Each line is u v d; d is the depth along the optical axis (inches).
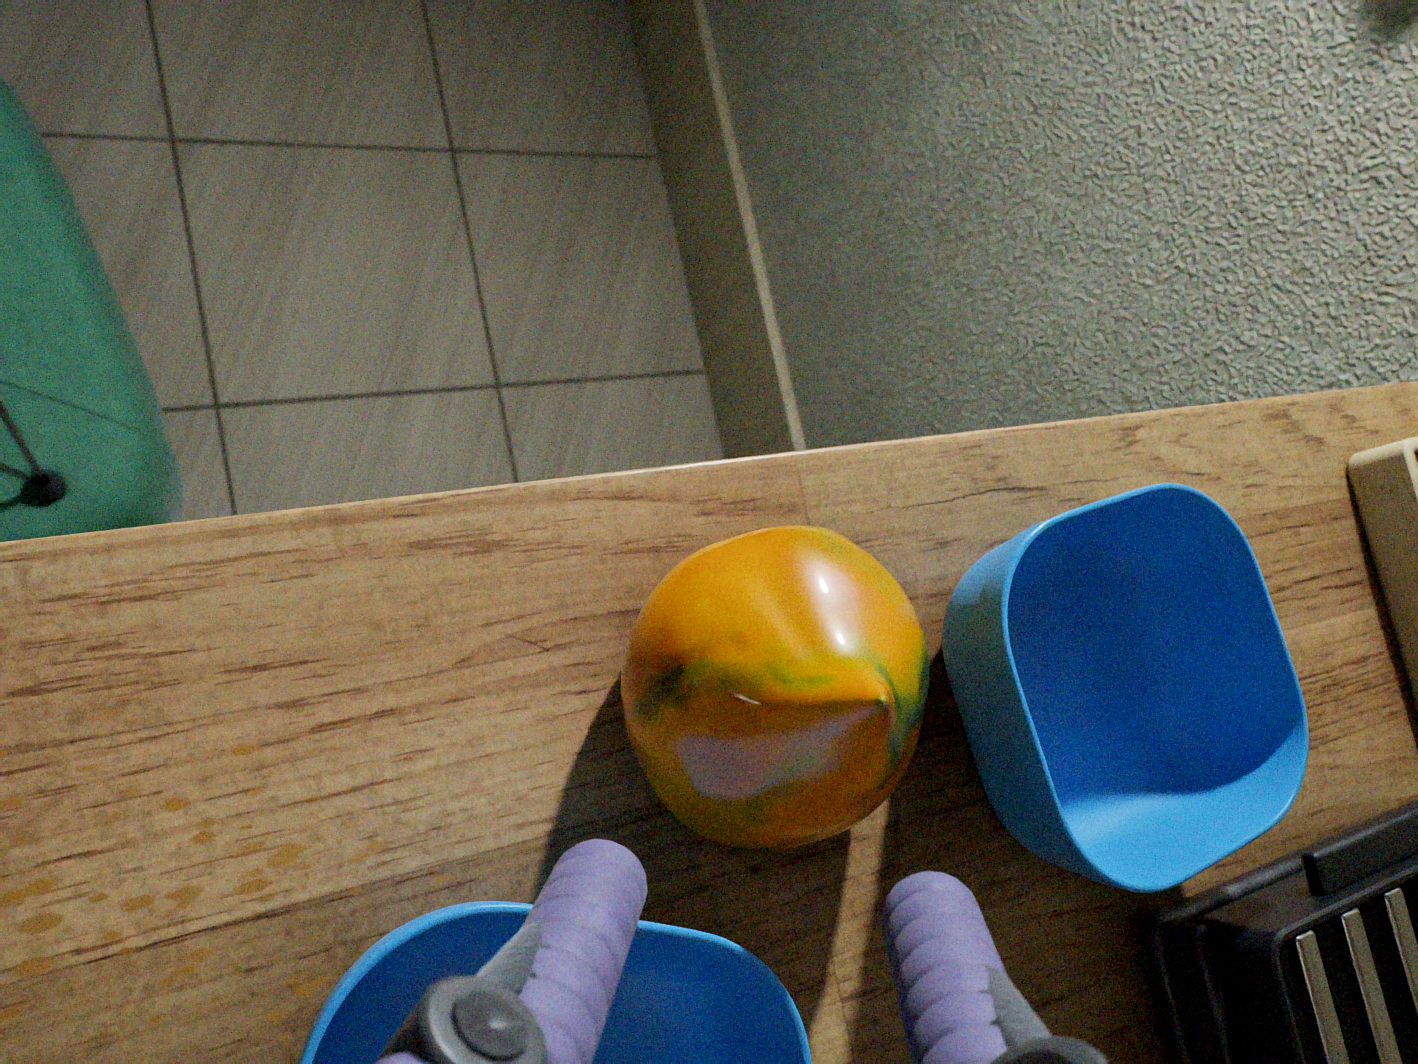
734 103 46.72
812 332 43.75
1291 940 10.57
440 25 49.46
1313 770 13.73
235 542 8.61
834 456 11.35
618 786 9.62
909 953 4.98
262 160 44.66
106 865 7.81
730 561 9.04
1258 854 13.01
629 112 53.13
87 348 34.08
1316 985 10.48
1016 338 33.01
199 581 8.44
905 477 11.71
